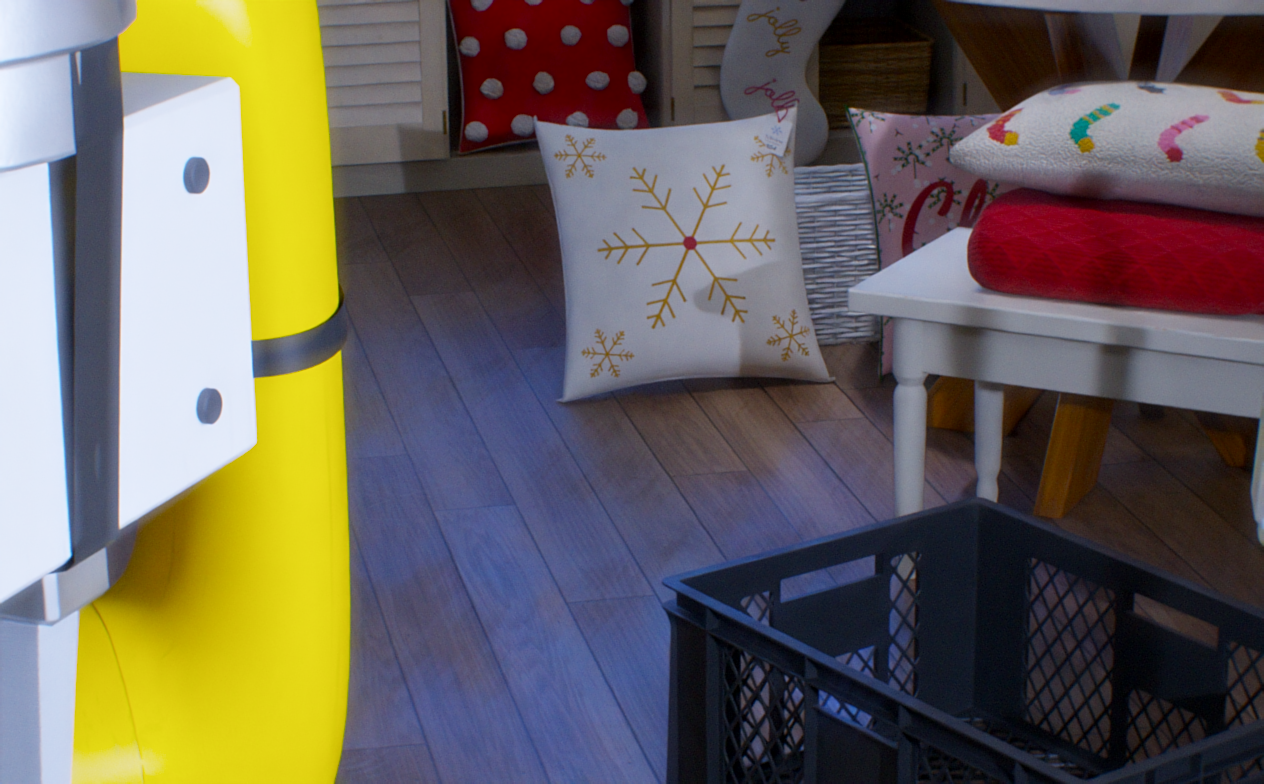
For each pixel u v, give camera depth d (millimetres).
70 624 470
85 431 434
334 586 695
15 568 423
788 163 4271
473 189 5491
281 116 653
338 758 720
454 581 3504
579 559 3570
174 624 693
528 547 3614
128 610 704
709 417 4111
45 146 411
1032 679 3180
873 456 3933
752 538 3632
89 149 420
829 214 4371
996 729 3041
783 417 4105
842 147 5618
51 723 469
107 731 682
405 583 3499
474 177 5490
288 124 655
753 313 4194
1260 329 3198
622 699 3151
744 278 4191
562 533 3661
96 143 421
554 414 4136
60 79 411
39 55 402
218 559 684
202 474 474
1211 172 3238
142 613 701
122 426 449
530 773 2969
